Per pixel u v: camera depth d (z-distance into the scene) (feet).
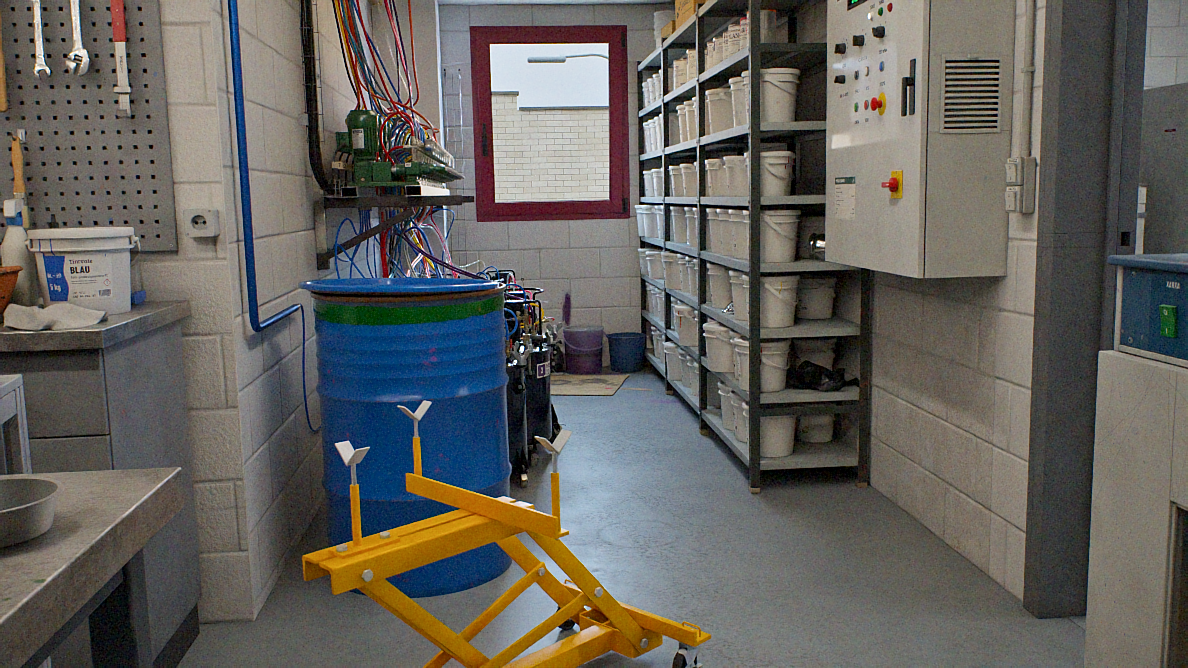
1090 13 8.181
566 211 21.721
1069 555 8.807
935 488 10.982
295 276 11.549
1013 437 9.256
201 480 8.969
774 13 12.292
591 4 21.269
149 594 7.639
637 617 8.182
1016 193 8.754
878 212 10.070
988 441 9.740
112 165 8.467
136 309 7.961
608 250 22.023
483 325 9.699
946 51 8.937
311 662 8.332
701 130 15.303
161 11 8.414
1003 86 9.029
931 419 11.021
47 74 8.178
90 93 8.374
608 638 8.139
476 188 21.535
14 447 5.030
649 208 20.392
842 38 10.927
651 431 16.170
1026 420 9.015
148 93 8.419
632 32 21.451
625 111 21.624
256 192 9.825
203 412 8.893
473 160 21.484
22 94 8.324
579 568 7.455
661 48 18.313
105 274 7.513
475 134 21.383
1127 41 8.242
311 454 12.138
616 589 9.733
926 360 11.099
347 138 12.809
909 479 11.681
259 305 9.796
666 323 18.971
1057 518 8.749
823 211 14.435
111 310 7.589
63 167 8.431
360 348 9.349
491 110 21.050
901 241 9.520
